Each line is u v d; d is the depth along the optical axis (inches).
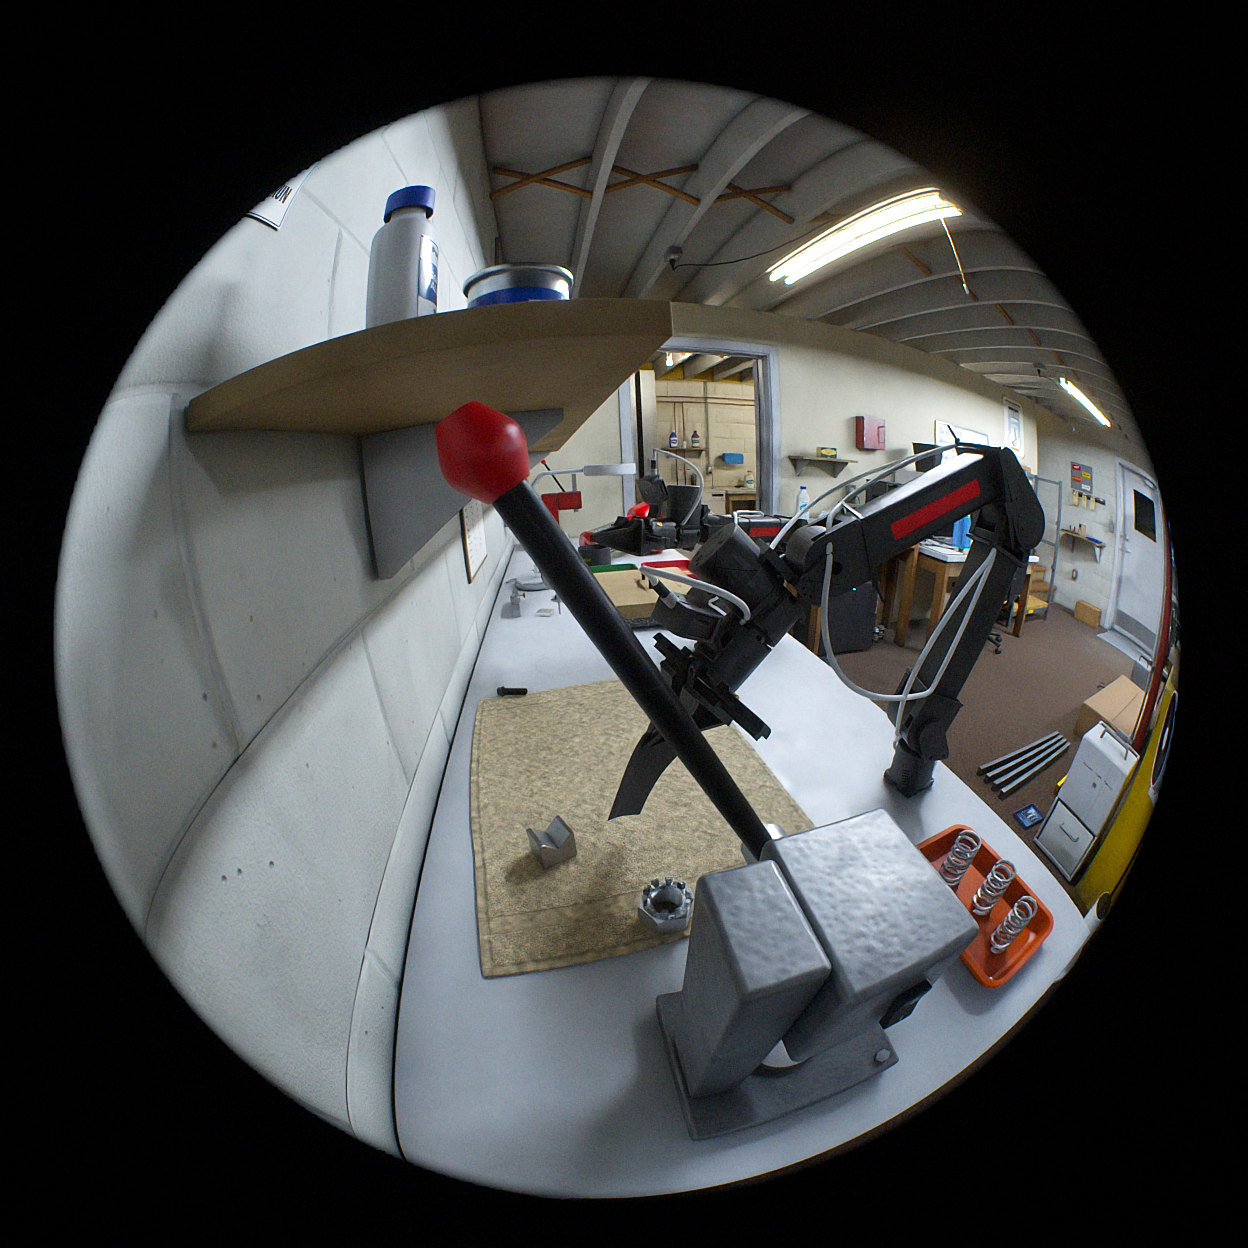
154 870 3.65
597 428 103.11
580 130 30.65
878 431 108.12
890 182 29.90
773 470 112.37
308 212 6.47
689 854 17.71
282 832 8.41
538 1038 10.32
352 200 8.97
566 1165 5.50
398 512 16.24
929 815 17.64
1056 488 138.66
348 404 8.48
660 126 29.63
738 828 7.88
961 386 108.53
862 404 108.41
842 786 20.74
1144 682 61.25
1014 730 73.59
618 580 48.92
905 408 110.03
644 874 16.86
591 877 16.83
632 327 6.29
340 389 6.91
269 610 9.39
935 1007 8.73
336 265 10.26
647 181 42.70
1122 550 102.76
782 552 37.47
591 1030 10.67
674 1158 5.76
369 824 13.54
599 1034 10.52
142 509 4.48
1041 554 158.53
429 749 22.18
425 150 13.52
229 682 7.47
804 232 59.94
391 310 7.08
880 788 20.12
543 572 5.74
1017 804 54.55
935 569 106.07
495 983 12.25
